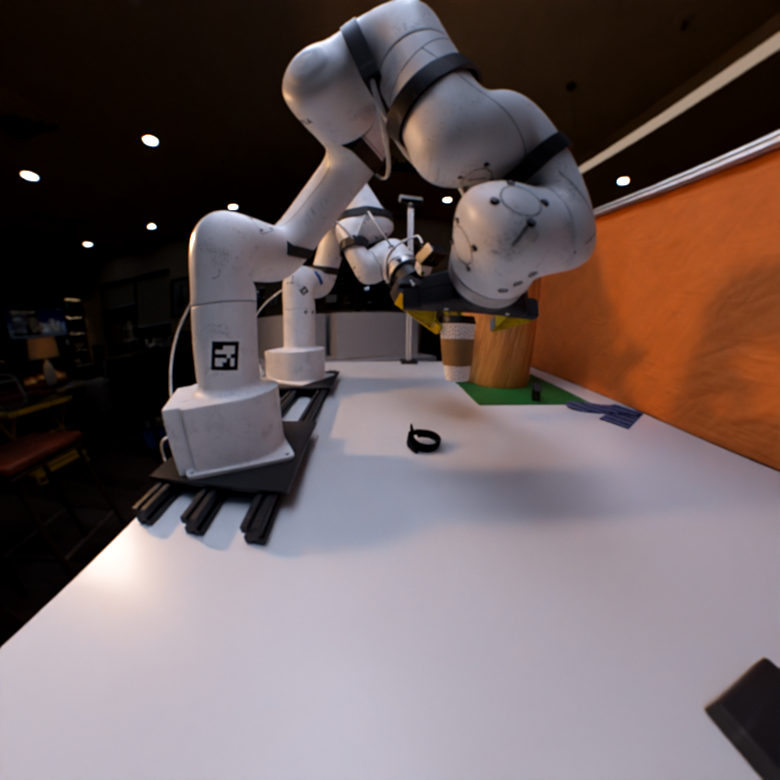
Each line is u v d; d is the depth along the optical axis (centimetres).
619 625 10.3
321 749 6.1
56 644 6.6
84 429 197.1
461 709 7.8
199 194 213.6
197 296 21.5
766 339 22.6
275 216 335.3
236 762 5.1
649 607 10.7
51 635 6.9
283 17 60.0
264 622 12.0
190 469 22.7
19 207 121.1
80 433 68.1
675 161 115.0
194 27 55.4
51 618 7.6
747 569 10.5
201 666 8.4
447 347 43.8
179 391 26.7
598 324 66.6
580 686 7.7
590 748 5.3
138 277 329.0
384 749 6.2
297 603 14.0
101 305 324.9
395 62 11.8
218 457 23.6
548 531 20.4
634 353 53.6
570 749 5.4
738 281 25.6
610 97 86.6
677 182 30.4
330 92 14.1
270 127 137.0
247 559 17.0
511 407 55.4
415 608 14.3
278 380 61.7
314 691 8.5
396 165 216.8
